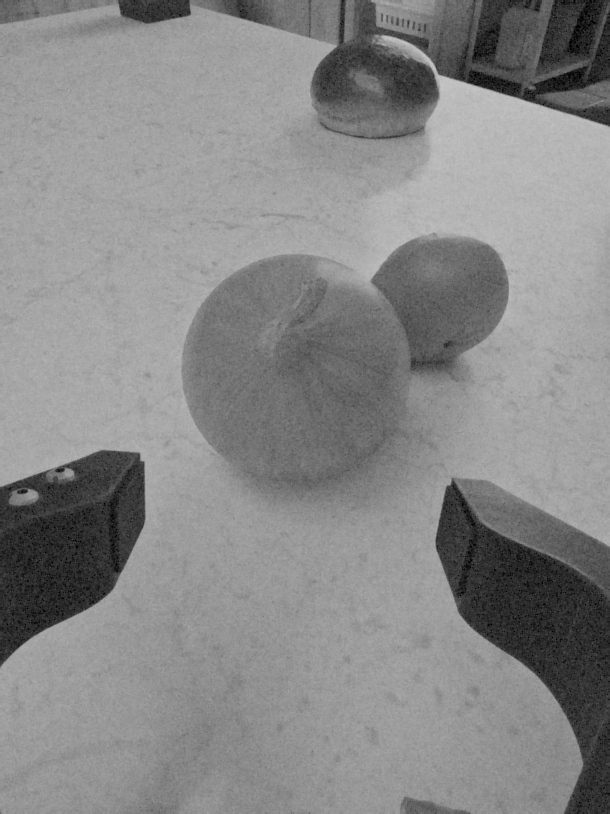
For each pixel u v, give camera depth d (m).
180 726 0.153
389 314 0.180
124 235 0.335
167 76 0.549
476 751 0.149
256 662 0.165
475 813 0.139
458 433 0.228
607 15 2.758
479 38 2.756
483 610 0.104
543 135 0.448
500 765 0.147
